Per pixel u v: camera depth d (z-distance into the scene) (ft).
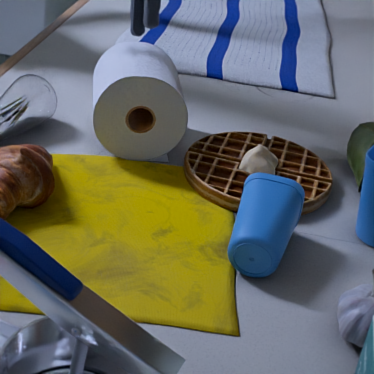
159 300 2.007
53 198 2.409
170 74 2.660
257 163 2.607
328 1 5.031
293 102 3.370
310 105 3.361
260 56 3.842
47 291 1.294
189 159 2.637
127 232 2.283
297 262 2.247
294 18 4.524
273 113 3.233
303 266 2.232
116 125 2.611
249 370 1.815
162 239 2.271
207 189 2.483
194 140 2.910
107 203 2.420
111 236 2.255
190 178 2.560
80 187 2.490
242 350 1.875
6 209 2.220
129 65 2.603
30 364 1.543
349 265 2.264
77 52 3.629
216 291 2.069
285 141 2.880
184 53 3.750
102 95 2.540
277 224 2.125
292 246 2.322
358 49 4.169
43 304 1.315
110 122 2.602
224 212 2.448
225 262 2.197
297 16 4.568
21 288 1.322
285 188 2.253
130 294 2.016
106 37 3.873
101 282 2.049
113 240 2.237
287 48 4.002
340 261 2.277
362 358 1.739
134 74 2.526
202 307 2.001
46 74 3.338
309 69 3.737
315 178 2.643
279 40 4.115
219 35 4.075
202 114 3.139
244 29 4.223
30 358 1.535
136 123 2.688
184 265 2.162
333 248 2.337
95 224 2.303
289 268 2.215
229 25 4.258
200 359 1.830
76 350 1.367
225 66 3.641
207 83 3.458
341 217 2.512
